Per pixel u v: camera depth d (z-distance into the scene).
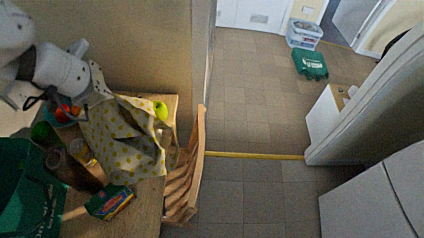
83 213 0.562
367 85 0.815
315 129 1.534
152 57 0.728
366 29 2.159
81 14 0.558
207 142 1.565
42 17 0.550
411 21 1.959
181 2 0.542
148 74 0.802
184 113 1.016
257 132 1.629
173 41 0.666
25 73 0.228
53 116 0.726
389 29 2.070
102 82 0.395
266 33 2.454
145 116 0.482
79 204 0.577
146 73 0.798
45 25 0.578
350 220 0.885
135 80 0.834
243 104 1.781
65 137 0.712
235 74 1.985
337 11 2.742
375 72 0.764
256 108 1.763
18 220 0.368
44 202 0.464
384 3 1.853
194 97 0.888
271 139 1.598
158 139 0.533
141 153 0.490
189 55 0.715
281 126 1.670
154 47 0.689
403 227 0.601
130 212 0.583
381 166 0.738
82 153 0.573
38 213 0.432
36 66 0.239
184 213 0.614
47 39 0.631
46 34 0.611
